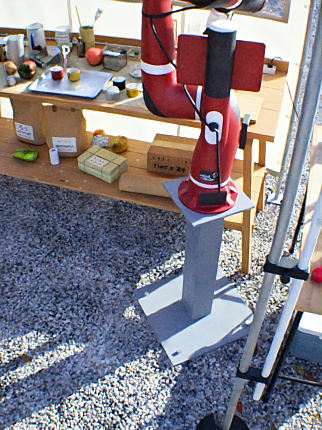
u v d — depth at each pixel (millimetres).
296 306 1268
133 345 1964
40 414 1705
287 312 1048
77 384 1818
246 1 1293
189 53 1344
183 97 1453
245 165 1867
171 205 2172
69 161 2409
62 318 2072
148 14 1277
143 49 1373
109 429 1691
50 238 2441
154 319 2050
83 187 2256
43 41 2236
